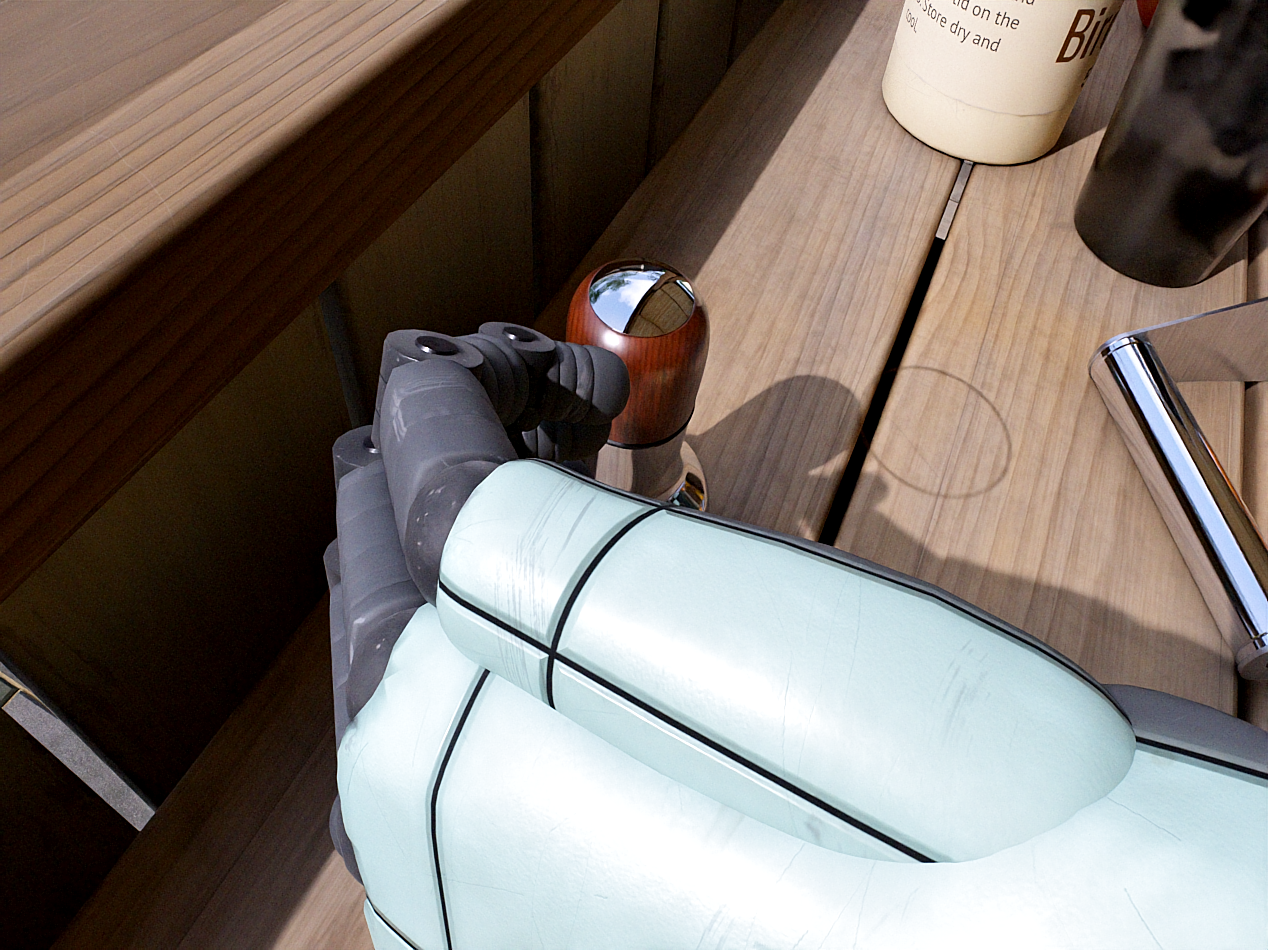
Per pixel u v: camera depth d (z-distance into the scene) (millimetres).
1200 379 325
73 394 153
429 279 319
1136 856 59
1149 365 295
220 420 242
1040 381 318
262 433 261
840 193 375
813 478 283
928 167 393
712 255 344
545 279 421
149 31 198
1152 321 343
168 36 197
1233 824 60
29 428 147
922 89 389
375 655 93
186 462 235
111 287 153
